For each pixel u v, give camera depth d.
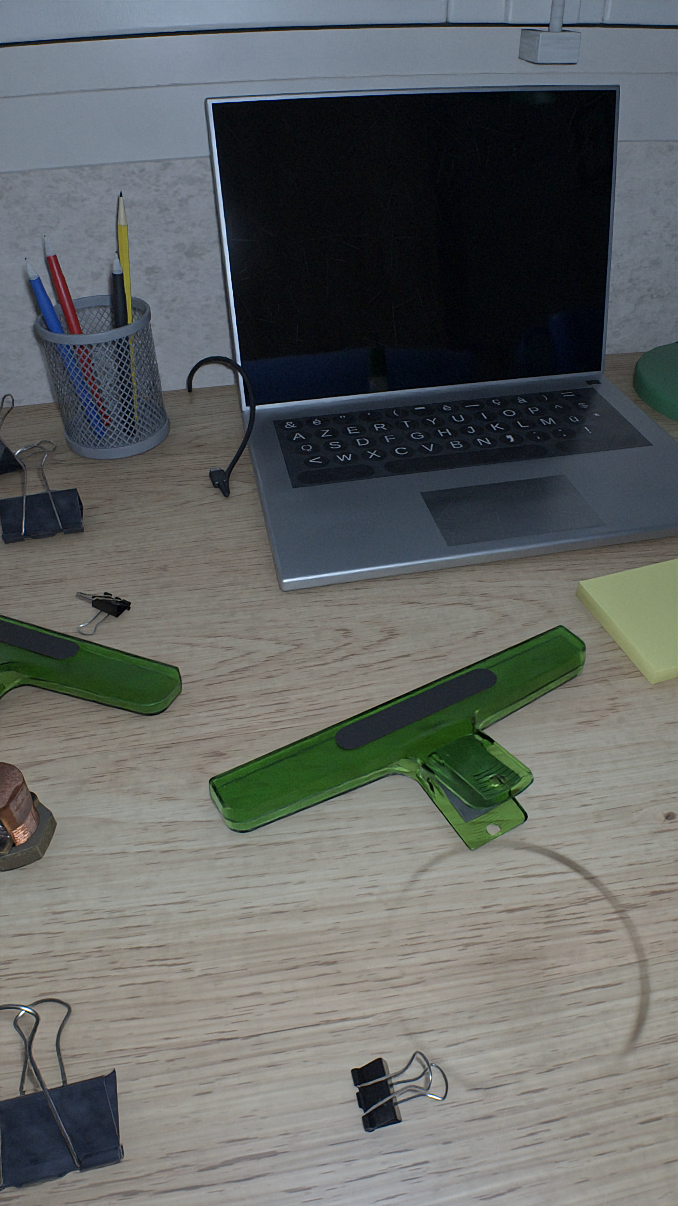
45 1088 0.226
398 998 0.273
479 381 0.629
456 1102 0.246
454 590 0.448
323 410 0.602
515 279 0.599
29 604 0.445
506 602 0.440
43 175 0.559
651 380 0.625
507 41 0.552
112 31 0.499
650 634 0.403
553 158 0.566
